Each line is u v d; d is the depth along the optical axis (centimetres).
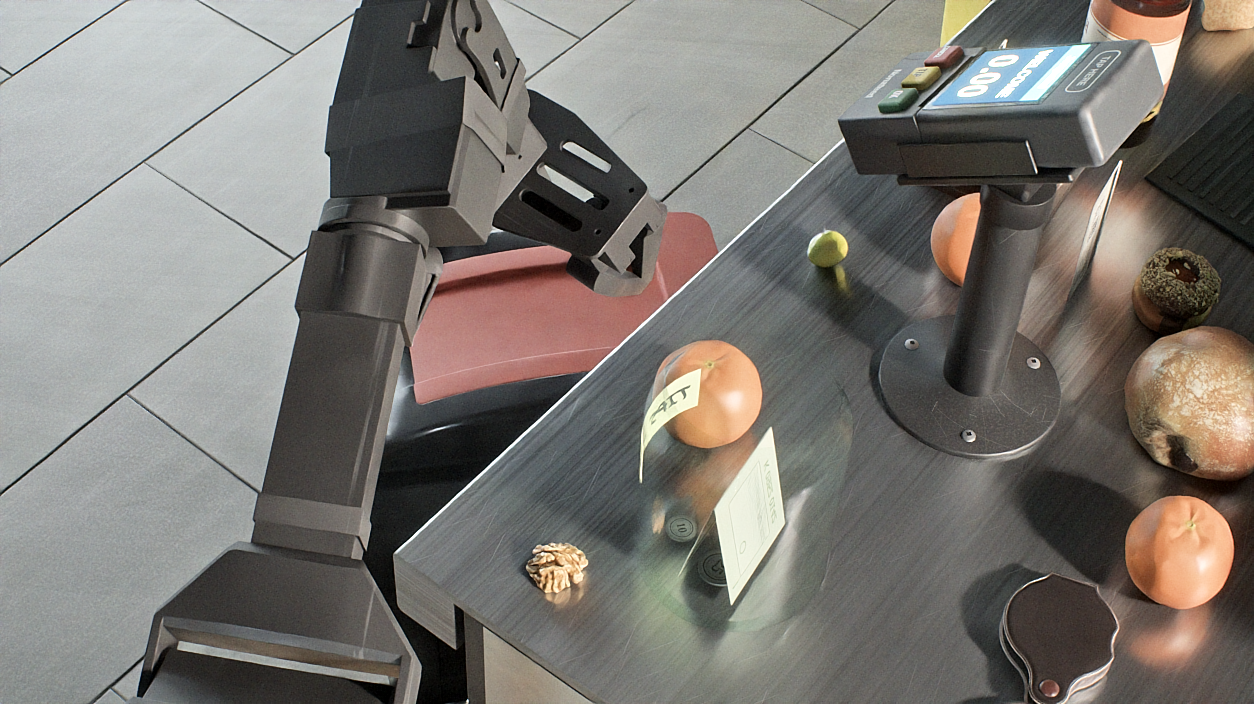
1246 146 133.0
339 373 74.0
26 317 243.0
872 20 291.5
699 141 270.3
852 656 103.1
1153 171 130.6
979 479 111.8
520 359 172.6
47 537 219.3
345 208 75.4
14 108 271.0
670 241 183.9
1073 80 96.4
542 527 108.3
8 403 233.0
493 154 77.5
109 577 215.9
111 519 221.6
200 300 246.1
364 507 72.6
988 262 106.8
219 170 263.1
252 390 236.0
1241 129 134.1
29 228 254.2
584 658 102.5
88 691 205.4
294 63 279.3
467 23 79.7
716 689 101.4
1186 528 103.3
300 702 68.5
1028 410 114.8
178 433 231.1
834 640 103.8
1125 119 95.8
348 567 70.5
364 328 74.7
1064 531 109.3
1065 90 95.7
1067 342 119.5
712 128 272.3
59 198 258.3
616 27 287.4
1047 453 113.3
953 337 113.1
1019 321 120.6
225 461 228.2
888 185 128.8
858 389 116.2
